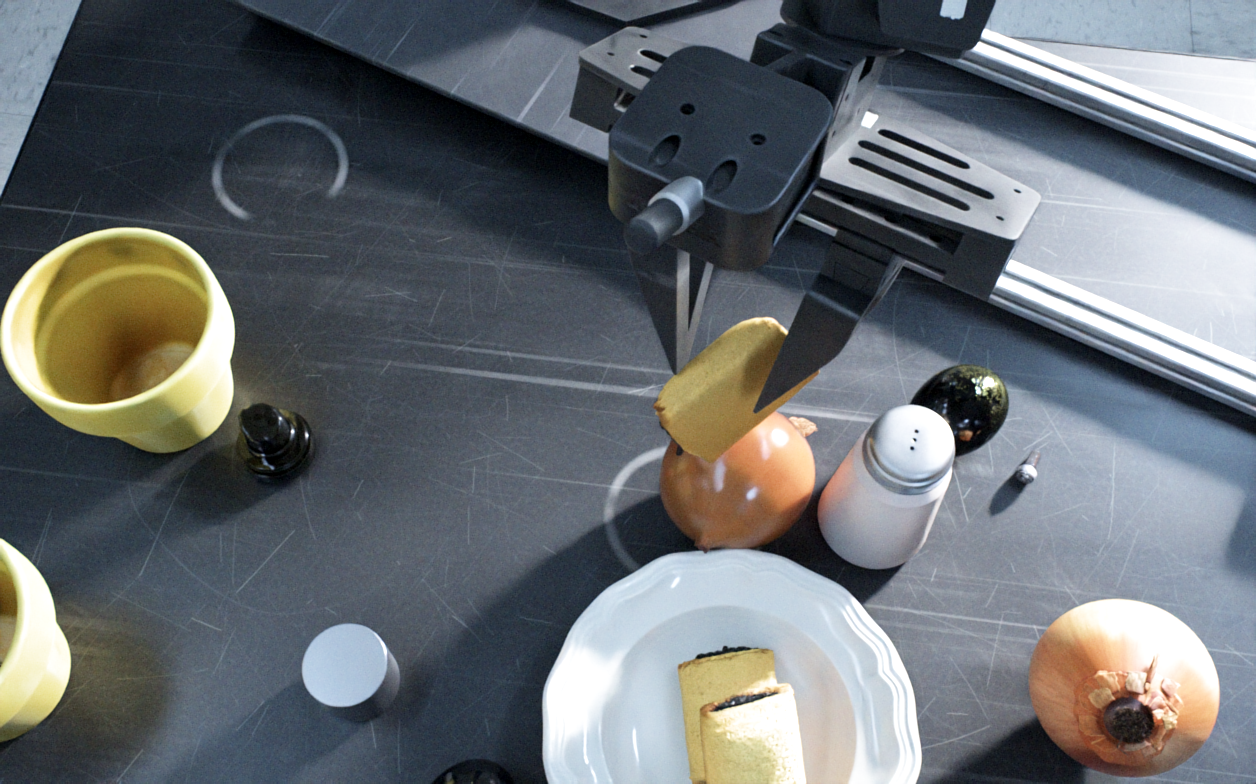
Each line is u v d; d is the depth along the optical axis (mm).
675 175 310
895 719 585
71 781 607
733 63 330
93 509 667
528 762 610
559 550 656
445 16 776
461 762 582
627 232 292
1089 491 668
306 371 701
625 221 332
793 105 322
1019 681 625
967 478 672
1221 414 687
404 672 629
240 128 773
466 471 675
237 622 640
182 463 678
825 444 681
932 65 791
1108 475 672
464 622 639
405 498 668
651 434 684
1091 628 558
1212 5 1971
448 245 736
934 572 650
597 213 745
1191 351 684
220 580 650
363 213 746
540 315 716
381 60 761
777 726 559
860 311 403
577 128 739
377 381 698
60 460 679
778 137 316
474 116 776
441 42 767
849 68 355
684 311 457
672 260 429
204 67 793
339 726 617
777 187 308
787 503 606
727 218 308
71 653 634
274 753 612
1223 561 651
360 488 671
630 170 313
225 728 617
